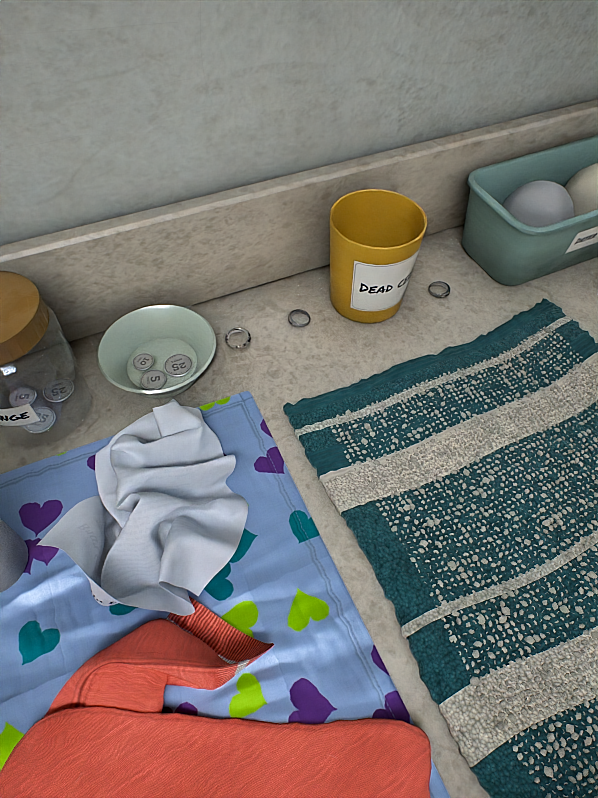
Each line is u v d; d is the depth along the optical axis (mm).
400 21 400
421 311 503
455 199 541
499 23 436
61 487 393
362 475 397
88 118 361
